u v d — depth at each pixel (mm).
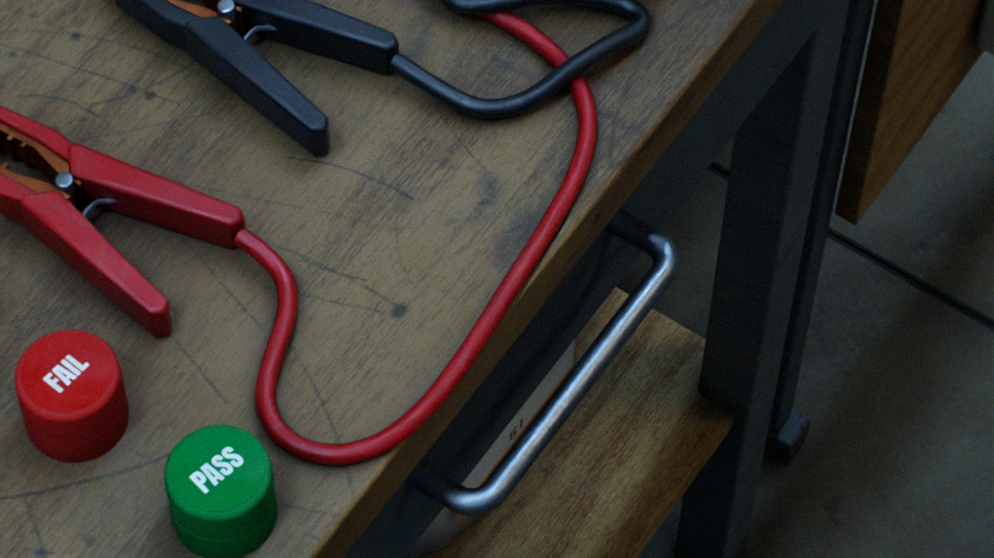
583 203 1192
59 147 1179
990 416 2144
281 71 1227
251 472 1081
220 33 1210
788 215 1656
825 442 2131
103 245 1153
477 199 1192
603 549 1807
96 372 1104
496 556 1803
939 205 2246
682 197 1390
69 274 1171
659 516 1820
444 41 1236
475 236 1182
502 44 1236
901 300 2198
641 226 1298
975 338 2181
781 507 2101
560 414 1246
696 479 1963
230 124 1212
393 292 1168
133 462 1124
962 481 2114
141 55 1231
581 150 1196
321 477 1121
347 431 1133
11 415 1135
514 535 1811
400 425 1125
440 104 1218
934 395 2153
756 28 1274
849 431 2136
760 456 1955
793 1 1385
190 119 1213
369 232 1183
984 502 2105
